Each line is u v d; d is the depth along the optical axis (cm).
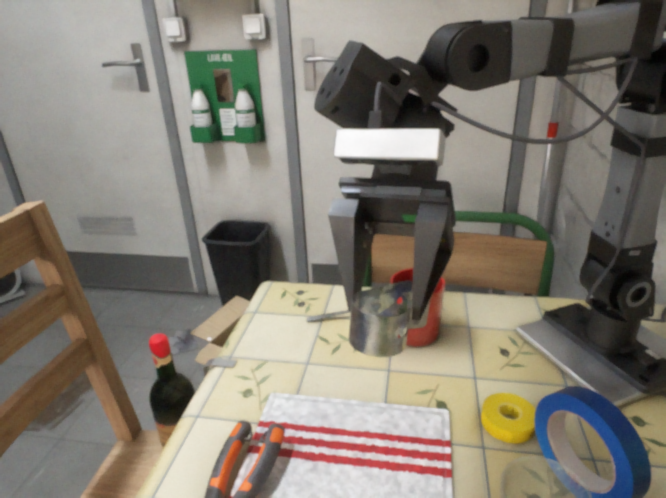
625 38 47.1
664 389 64.4
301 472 54.5
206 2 171.4
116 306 224.4
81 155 207.9
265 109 185.3
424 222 40.4
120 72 188.3
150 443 95.4
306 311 83.9
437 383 67.0
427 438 58.2
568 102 166.3
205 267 223.6
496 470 54.4
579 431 58.8
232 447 55.2
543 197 174.6
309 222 204.0
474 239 97.6
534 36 44.6
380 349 41.5
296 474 54.3
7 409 70.4
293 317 82.4
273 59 176.4
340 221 43.1
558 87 160.0
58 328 210.4
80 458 148.5
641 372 64.5
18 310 73.7
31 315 74.9
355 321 41.9
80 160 209.1
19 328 73.0
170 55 182.1
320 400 64.3
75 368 83.0
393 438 58.4
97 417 163.3
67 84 194.3
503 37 44.2
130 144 201.6
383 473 54.1
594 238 63.8
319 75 176.2
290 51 173.4
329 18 167.0
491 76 45.5
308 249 210.0
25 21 185.6
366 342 41.6
